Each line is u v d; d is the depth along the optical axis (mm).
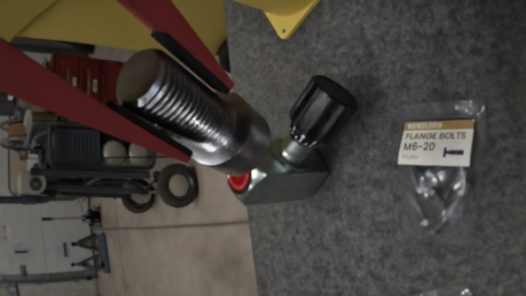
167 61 96
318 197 333
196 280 2031
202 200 1986
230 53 446
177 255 2212
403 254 264
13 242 3220
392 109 276
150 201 2436
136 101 94
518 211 197
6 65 63
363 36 298
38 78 70
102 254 3447
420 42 257
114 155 1894
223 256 1823
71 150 1751
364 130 296
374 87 289
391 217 274
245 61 422
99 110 85
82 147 1795
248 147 132
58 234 3606
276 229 375
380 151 284
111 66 1925
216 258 1872
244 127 131
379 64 286
